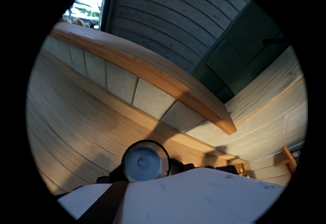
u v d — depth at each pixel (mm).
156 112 202
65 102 128
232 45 111
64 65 122
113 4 291
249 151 270
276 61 71
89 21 2128
